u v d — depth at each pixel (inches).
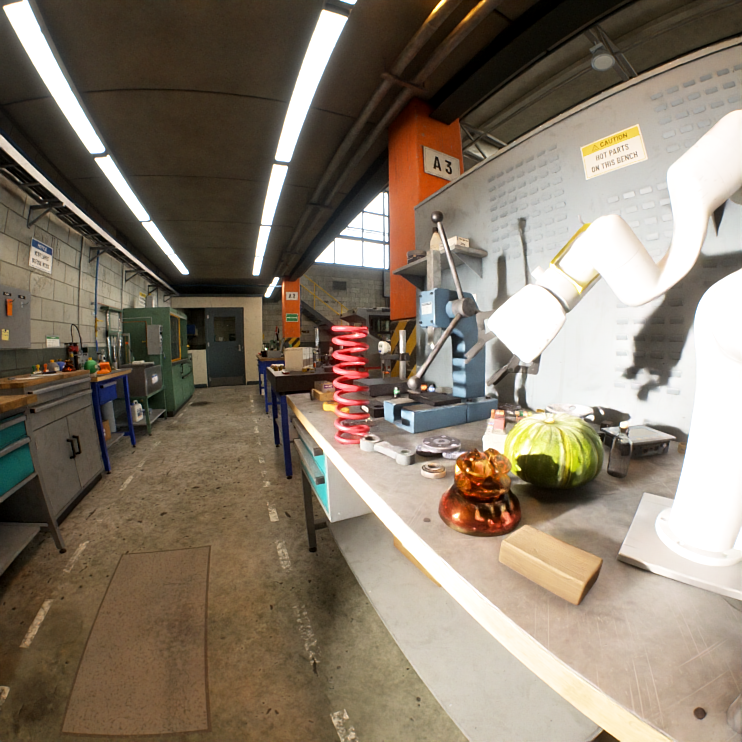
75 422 60.54
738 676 2.58
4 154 28.80
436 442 24.38
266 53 43.85
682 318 20.61
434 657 25.59
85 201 83.21
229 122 65.42
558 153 30.04
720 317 6.97
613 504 13.90
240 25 34.93
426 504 16.26
